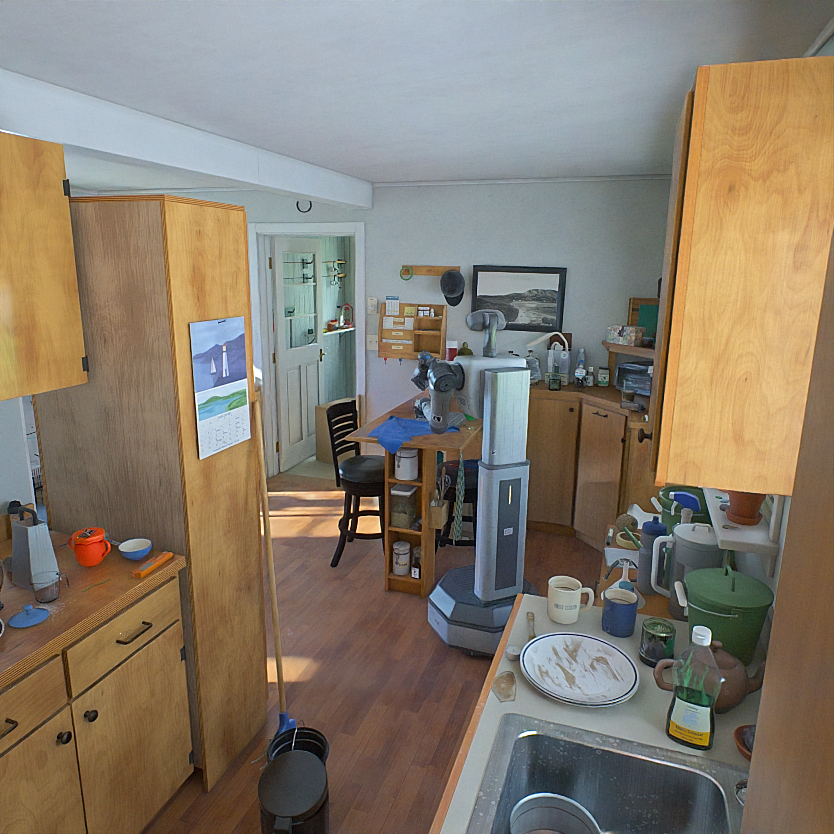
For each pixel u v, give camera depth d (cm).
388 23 153.0
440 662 296.8
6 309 170.0
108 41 168.2
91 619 166.1
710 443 115.9
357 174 417.4
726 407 113.7
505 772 116.2
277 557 399.8
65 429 208.6
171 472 197.9
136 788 189.6
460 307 458.8
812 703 16.0
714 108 104.8
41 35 164.3
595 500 402.7
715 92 104.2
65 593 176.7
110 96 225.1
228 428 213.9
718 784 114.3
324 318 661.5
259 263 504.0
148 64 187.6
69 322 189.3
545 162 358.4
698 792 117.5
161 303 185.8
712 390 113.9
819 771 15.1
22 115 200.5
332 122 262.5
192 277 191.9
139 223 182.5
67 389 204.7
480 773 116.2
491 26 154.1
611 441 385.0
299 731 224.3
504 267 436.8
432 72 191.9
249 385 225.6
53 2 143.0
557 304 430.2
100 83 208.5
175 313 186.2
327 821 190.8
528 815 123.5
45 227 179.1
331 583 368.4
